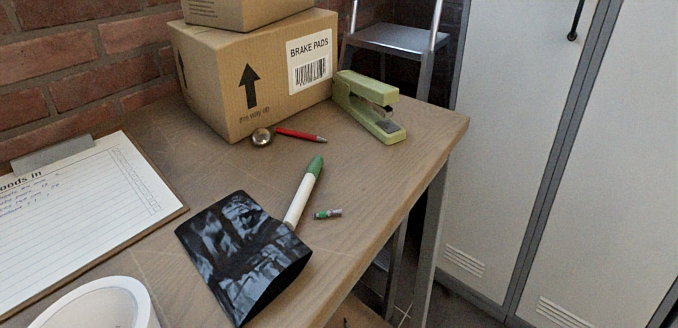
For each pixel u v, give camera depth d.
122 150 0.546
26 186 0.475
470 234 1.176
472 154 1.068
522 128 0.939
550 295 1.051
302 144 0.555
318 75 0.656
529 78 0.884
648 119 0.752
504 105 0.950
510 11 0.861
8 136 0.582
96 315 0.284
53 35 0.594
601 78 0.783
